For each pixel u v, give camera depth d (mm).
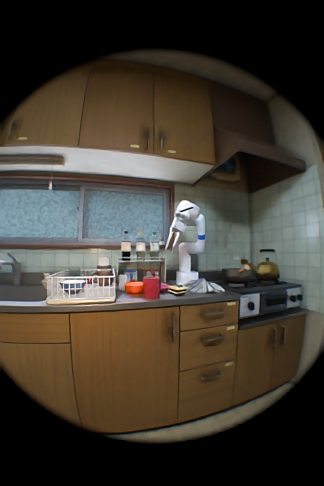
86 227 1316
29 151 910
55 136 879
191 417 813
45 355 663
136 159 1075
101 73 957
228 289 1043
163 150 1035
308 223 1075
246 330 917
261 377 940
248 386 913
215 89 1174
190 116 1099
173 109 1069
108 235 1355
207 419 874
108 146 952
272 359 965
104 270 1077
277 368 976
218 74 1110
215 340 865
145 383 764
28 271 1132
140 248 1199
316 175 992
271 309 990
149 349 777
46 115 867
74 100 910
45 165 1007
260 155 948
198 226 1138
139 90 1016
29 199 1246
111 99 967
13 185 1207
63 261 1196
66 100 898
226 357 879
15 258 1113
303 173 1088
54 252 1183
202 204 1495
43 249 1165
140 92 1017
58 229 1294
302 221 1119
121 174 1285
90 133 928
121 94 985
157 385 777
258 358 935
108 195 1369
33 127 847
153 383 773
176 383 802
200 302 842
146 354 772
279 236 1312
